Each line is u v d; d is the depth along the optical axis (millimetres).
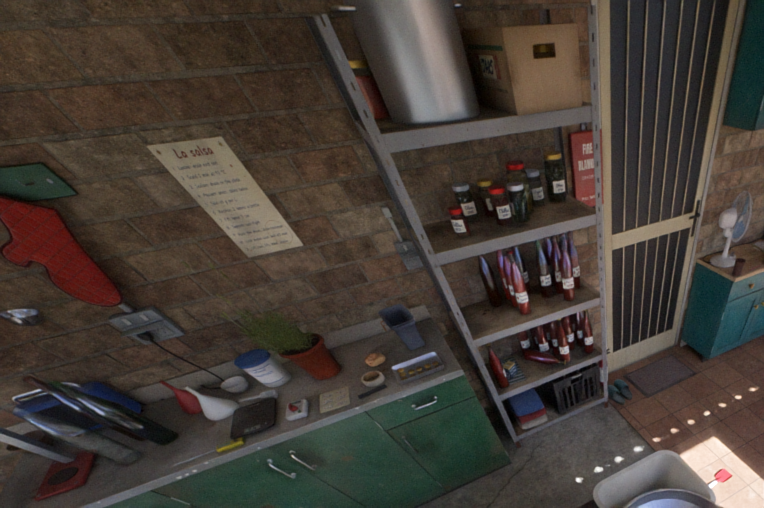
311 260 1295
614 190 1717
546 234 1371
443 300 1655
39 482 1118
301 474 1403
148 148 939
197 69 898
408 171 1256
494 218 1416
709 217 2148
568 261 1570
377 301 1515
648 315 2528
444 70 928
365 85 1000
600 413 2500
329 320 1468
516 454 2287
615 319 2379
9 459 1255
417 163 1253
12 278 981
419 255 1468
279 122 1026
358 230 1303
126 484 1103
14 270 971
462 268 1597
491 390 1817
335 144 1117
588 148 1482
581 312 2164
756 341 2984
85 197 947
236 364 1278
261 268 1240
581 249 1848
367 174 1207
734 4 1408
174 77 889
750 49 1492
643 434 2362
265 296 1300
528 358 1974
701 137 1754
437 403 1503
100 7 780
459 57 946
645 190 1803
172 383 1331
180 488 1189
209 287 1202
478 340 1559
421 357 1450
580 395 2431
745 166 2012
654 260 2179
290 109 1021
